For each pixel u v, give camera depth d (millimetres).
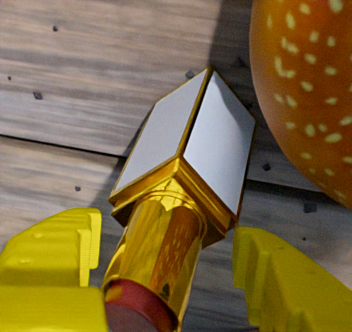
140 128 175
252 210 182
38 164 190
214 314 208
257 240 116
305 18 112
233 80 161
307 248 185
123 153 180
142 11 156
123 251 113
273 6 117
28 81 174
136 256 110
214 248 193
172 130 139
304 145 129
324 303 94
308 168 134
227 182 135
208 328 212
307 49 115
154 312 102
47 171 190
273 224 183
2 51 171
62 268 96
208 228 126
